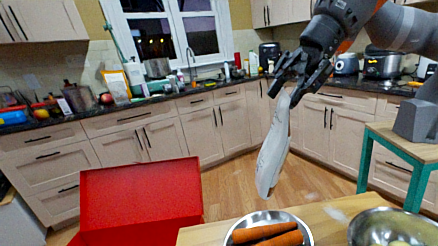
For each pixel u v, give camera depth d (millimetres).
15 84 1801
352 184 2049
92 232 1406
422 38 770
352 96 1727
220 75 2684
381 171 1739
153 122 1954
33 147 1537
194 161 1544
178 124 2085
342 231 516
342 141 1955
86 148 1714
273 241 473
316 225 539
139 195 1498
